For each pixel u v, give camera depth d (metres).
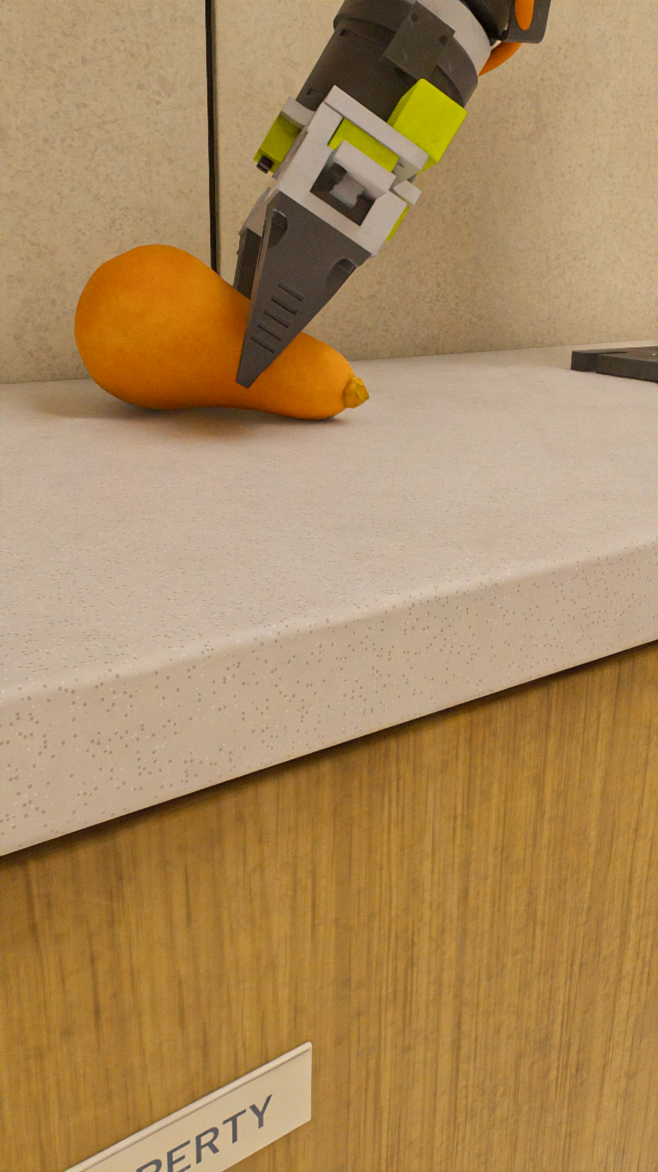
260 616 0.206
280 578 0.230
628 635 0.271
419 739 0.248
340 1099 0.263
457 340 0.709
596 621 0.261
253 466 0.344
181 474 0.331
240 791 0.219
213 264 0.593
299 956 0.241
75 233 0.536
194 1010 0.226
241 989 0.233
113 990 0.212
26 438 0.386
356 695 0.218
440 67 0.406
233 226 0.588
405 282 0.671
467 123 0.669
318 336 0.641
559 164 0.725
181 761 0.195
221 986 0.229
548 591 0.247
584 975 0.317
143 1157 0.225
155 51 0.538
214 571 0.234
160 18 0.535
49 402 0.472
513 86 0.684
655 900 0.332
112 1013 0.213
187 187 0.566
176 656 0.189
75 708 0.179
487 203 0.695
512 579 0.238
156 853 0.210
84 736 0.181
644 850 0.320
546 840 0.289
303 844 0.233
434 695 0.232
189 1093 0.231
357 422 0.431
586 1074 0.332
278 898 0.233
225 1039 0.234
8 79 0.499
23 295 0.528
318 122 0.351
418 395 0.510
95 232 0.542
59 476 0.326
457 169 0.673
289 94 0.589
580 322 0.778
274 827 0.227
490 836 0.273
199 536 0.262
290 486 0.317
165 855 0.211
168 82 0.546
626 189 0.772
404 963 0.265
